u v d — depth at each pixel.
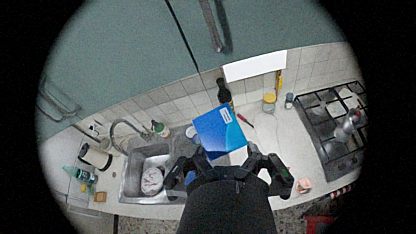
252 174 0.138
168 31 0.198
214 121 0.210
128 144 0.986
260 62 0.438
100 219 1.292
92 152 0.829
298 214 1.011
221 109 0.210
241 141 0.193
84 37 0.177
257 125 0.739
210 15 0.146
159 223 1.386
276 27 0.194
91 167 0.953
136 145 0.953
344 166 0.425
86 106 0.314
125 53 0.219
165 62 0.244
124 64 0.237
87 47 0.193
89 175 0.837
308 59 0.582
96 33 0.178
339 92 0.639
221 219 0.068
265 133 0.699
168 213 0.626
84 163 0.899
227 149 0.196
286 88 0.749
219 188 0.093
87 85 0.262
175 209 0.629
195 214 0.079
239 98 0.804
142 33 0.195
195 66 0.257
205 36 0.210
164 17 0.179
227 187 0.092
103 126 0.946
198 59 0.244
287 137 0.644
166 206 0.650
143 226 1.407
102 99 0.302
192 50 0.229
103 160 0.898
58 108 0.247
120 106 0.791
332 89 0.631
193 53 0.234
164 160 0.998
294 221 0.989
